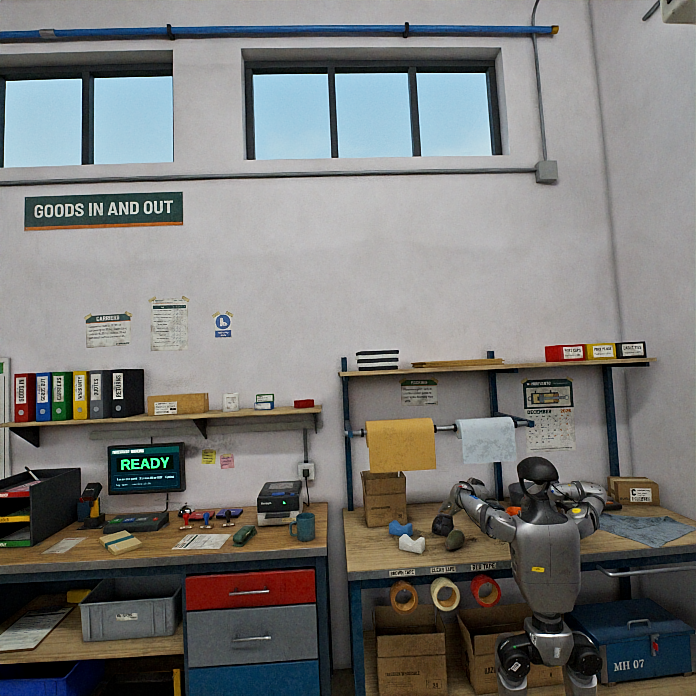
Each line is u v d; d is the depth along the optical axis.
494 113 2.469
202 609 1.589
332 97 2.426
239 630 1.590
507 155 2.349
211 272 2.226
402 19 2.369
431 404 2.239
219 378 2.194
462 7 2.392
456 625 2.124
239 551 1.608
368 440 1.724
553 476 1.255
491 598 1.491
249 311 2.223
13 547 1.715
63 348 2.164
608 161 2.349
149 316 2.196
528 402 2.266
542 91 2.384
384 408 2.226
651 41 1.987
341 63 2.439
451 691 1.687
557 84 2.391
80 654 1.589
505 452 1.766
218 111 2.283
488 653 1.673
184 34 2.301
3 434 2.103
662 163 1.968
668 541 1.582
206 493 2.154
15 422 1.920
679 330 1.918
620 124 2.236
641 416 2.184
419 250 2.289
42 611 1.886
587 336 2.306
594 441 2.271
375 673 1.812
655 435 2.091
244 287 2.230
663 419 2.035
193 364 2.192
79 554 1.631
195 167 2.257
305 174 2.261
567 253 2.330
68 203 2.207
